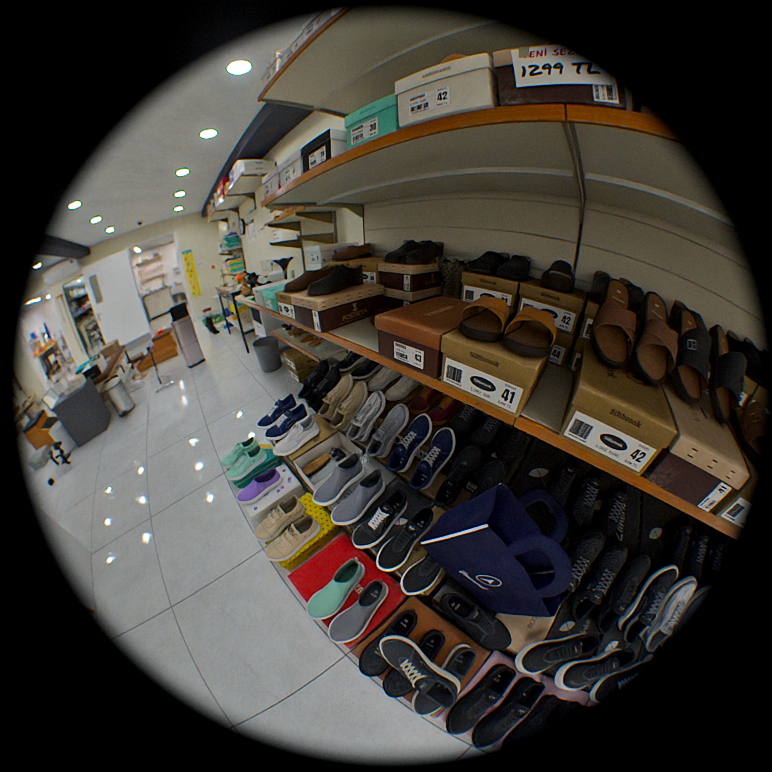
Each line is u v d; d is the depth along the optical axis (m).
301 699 0.352
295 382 2.056
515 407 0.458
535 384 0.520
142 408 1.707
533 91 0.156
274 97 0.539
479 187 0.727
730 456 0.145
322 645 0.553
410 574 0.623
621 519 0.595
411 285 0.924
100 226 1.463
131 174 0.929
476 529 0.476
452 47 0.300
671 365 0.310
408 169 0.576
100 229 1.544
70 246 1.168
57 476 0.771
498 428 1.028
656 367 0.329
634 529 0.541
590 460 0.377
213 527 0.916
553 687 0.281
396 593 0.670
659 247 0.419
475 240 0.923
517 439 0.919
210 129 0.954
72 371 2.793
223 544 0.852
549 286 0.579
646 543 0.475
